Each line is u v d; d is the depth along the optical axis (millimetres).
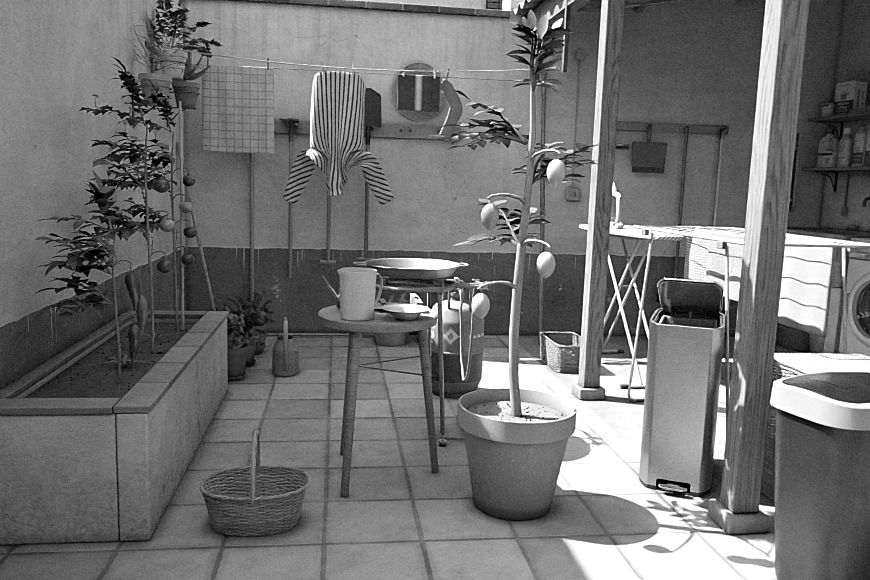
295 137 5039
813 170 5375
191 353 2806
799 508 1983
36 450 2124
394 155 5143
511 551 2217
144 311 2506
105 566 2058
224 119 4626
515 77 5173
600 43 3656
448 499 2569
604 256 3749
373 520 2391
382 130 5084
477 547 2235
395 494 2596
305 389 3859
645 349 5103
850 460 1870
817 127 5516
